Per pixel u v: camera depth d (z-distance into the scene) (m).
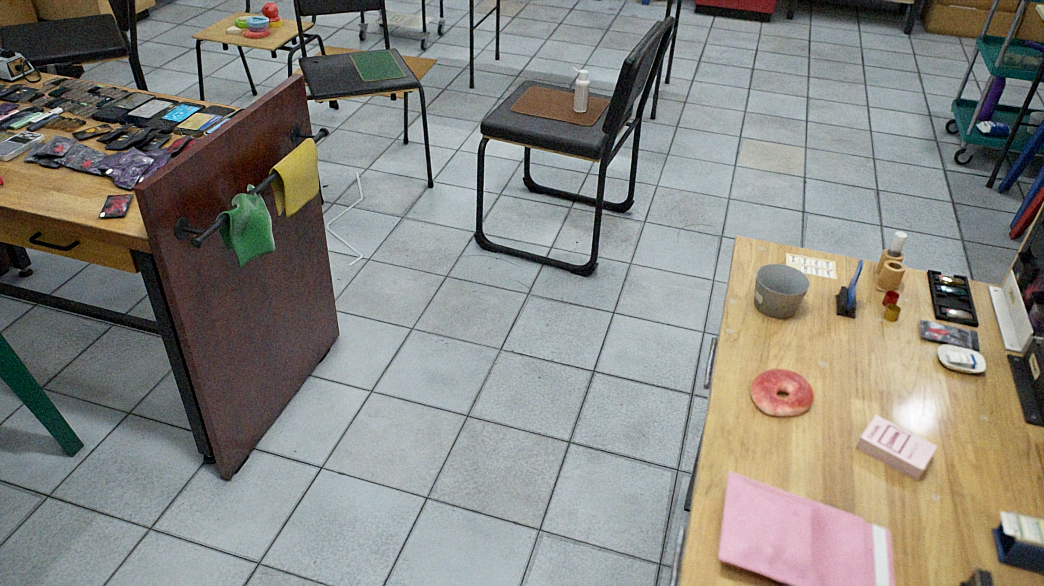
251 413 2.051
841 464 1.102
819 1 5.411
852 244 3.005
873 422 1.135
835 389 1.221
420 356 2.423
